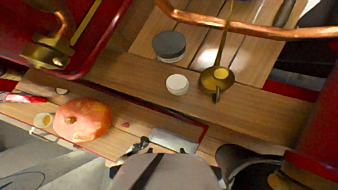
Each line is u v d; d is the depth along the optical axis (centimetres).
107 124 40.7
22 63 32.4
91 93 50.0
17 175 82.3
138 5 38.4
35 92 53.4
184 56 39.9
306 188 21.6
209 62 38.5
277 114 33.3
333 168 19.7
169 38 34.9
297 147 26.4
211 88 31.4
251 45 37.7
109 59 43.4
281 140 32.1
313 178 21.1
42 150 135.6
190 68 38.9
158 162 13.6
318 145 22.9
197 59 39.1
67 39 20.0
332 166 20.0
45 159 133.3
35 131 141.0
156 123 44.4
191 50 40.0
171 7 35.9
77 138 38.2
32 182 75.2
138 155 17.1
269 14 38.8
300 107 33.0
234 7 40.7
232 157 47.1
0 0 16.5
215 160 64.5
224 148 61.2
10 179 77.8
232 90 36.0
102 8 27.9
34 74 55.2
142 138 42.5
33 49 17.6
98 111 39.4
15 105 53.4
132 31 41.2
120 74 41.7
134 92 39.9
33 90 53.8
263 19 38.7
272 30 32.2
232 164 42.6
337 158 20.6
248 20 39.3
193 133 42.1
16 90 54.8
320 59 52.7
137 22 41.3
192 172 12.4
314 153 22.9
